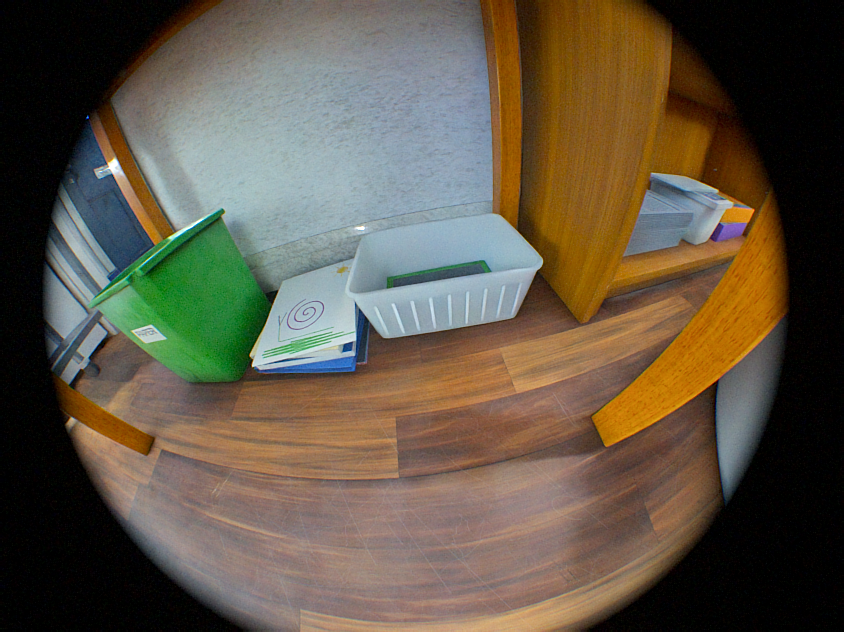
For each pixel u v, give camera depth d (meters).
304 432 0.255
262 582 0.108
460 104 0.331
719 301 0.067
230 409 0.287
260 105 0.284
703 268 0.319
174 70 0.183
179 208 0.368
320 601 0.102
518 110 0.278
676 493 0.106
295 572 0.123
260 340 0.340
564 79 0.193
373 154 0.382
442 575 0.123
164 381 0.344
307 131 0.335
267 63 0.237
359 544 0.151
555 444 0.198
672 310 0.277
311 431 0.256
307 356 0.315
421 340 0.349
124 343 0.511
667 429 0.159
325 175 0.397
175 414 0.278
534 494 0.165
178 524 0.135
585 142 0.210
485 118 0.349
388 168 0.404
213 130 0.288
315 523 0.167
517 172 0.350
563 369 0.264
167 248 0.203
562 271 0.341
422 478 0.201
